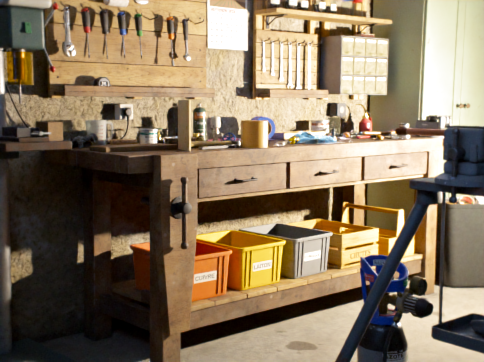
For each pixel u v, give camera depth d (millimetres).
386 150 3922
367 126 4623
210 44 3891
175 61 3716
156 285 3063
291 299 3585
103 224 3417
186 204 2943
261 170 3354
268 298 3481
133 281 3598
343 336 3533
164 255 2958
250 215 4214
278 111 4297
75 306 3536
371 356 2127
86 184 3401
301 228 3939
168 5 3659
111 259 3632
